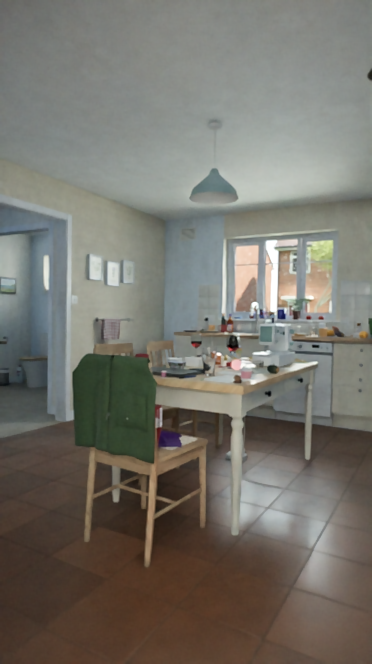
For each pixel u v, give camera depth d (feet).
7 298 22.704
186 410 16.880
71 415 14.926
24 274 23.583
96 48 7.185
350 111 9.171
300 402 14.976
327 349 14.488
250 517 7.823
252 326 17.765
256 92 8.478
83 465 10.399
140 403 5.998
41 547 6.674
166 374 7.932
